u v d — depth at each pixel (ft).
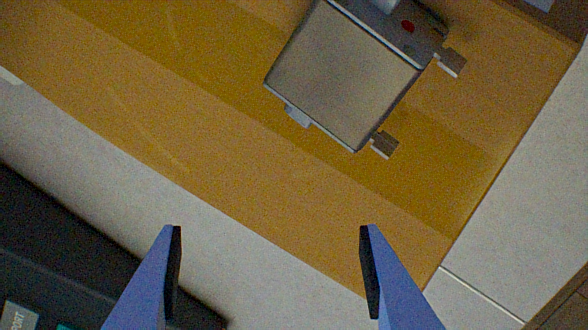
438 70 1.262
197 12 1.380
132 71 1.492
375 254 0.825
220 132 1.482
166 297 0.780
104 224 2.153
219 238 2.015
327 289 1.961
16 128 2.106
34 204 2.137
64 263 2.072
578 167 1.558
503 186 1.642
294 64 1.221
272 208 1.518
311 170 1.444
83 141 2.033
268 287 2.033
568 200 1.600
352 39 1.164
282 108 1.408
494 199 1.665
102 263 2.107
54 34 1.523
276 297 2.039
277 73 1.240
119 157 2.012
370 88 1.191
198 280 2.118
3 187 2.134
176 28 1.412
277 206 1.511
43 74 1.586
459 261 1.773
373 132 1.231
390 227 1.437
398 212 1.416
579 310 5.689
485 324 1.830
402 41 1.157
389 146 1.294
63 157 2.089
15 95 2.049
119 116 1.556
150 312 0.737
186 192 1.982
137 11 1.425
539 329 5.903
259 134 1.451
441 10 1.211
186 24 1.400
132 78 1.500
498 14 1.176
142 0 1.410
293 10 1.310
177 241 0.847
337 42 1.175
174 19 1.404
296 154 1.441
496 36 1.195
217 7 1.361
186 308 2.113
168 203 2.024
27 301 2.139
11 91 2.047
